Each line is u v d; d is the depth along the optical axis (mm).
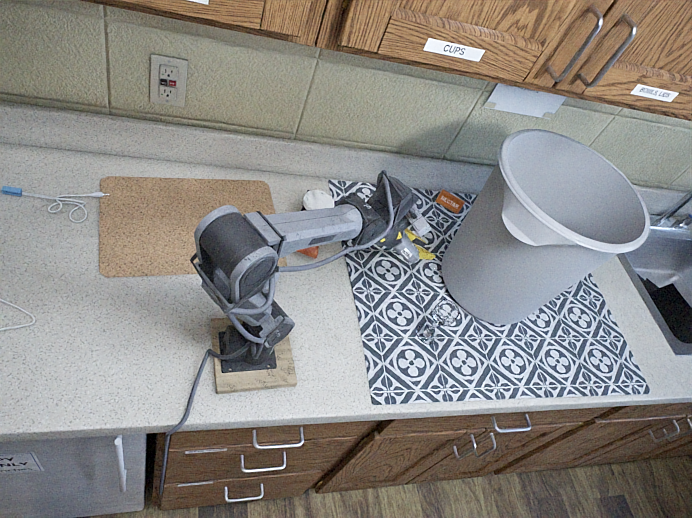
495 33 705
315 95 1129
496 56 731
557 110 1279
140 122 1097
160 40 973
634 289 1420
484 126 1284
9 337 844
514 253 982
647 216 989
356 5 637
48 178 1059
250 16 628
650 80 813
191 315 967
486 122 1274
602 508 2000
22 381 810
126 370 869
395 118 1218
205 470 1188
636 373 1220
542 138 1083
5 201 996
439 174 1371
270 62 1047
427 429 1201
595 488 2044
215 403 880
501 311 1114
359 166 1299
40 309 888
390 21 662
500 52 727
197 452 1067
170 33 965
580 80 790
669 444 1884
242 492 1423
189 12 612
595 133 1367
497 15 688
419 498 1808
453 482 1882
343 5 649
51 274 933
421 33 683
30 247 953
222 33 981
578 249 911
